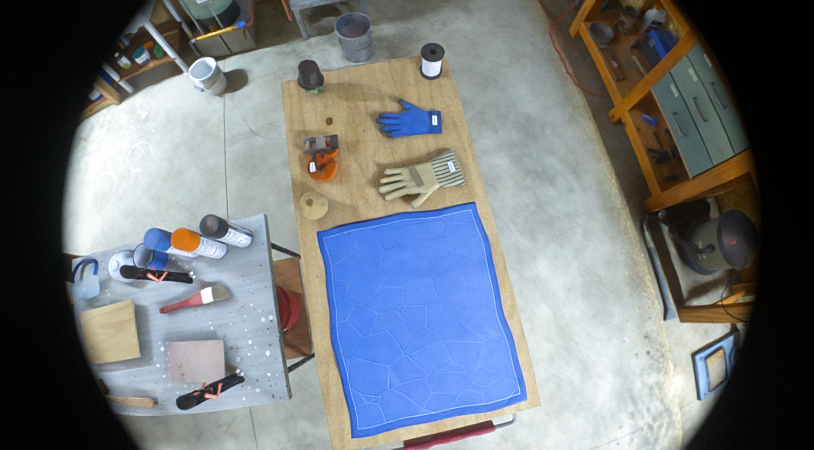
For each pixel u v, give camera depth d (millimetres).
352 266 895
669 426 1548
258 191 1846
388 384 822
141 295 960
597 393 1604
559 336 1676
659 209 1764
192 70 1856
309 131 992
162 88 2022
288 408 1574
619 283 1745
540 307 1711
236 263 992
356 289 878
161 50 1852
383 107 1014
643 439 1537
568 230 1814
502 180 1880
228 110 1975
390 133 972
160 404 881
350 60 2045
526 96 2019
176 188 1846
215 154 1900
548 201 1853
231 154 1901
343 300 871
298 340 1406
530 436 1554
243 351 929
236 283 977
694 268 1694
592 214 1838
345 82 1036
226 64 2063
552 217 1831
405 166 968
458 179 938
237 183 1857
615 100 1901
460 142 989
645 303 1718
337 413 804
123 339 895
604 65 1910
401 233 916
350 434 792
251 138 1927
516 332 859
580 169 1905
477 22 2163
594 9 1878
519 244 1791
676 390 1598
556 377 1625
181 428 1525
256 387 906
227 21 1878
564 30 2167
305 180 953
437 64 984
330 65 2057
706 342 1661
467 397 818
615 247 1794
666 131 1776
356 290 877
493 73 2057
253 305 962
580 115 1995
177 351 899
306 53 2081
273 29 2135
